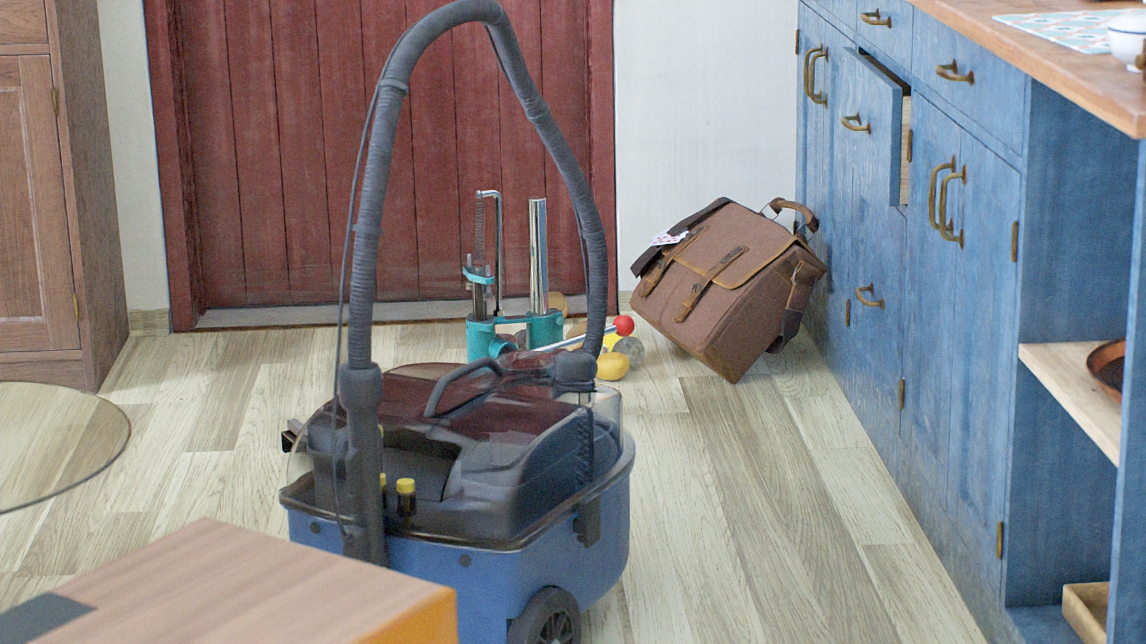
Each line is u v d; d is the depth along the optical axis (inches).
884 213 128.33
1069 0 107.41
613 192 164.44
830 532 121.77
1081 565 101.68
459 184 169.87
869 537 120.89
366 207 92.72
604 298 116.95
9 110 143.32
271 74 165.94
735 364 148.62
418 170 169.27
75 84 146.86
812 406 144.34
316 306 172.58
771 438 138.06
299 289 171.92
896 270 126.04
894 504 125.91
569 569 101.92
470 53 166.41
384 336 163.52
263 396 149.34
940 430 114.77
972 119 104.66
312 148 168.11
